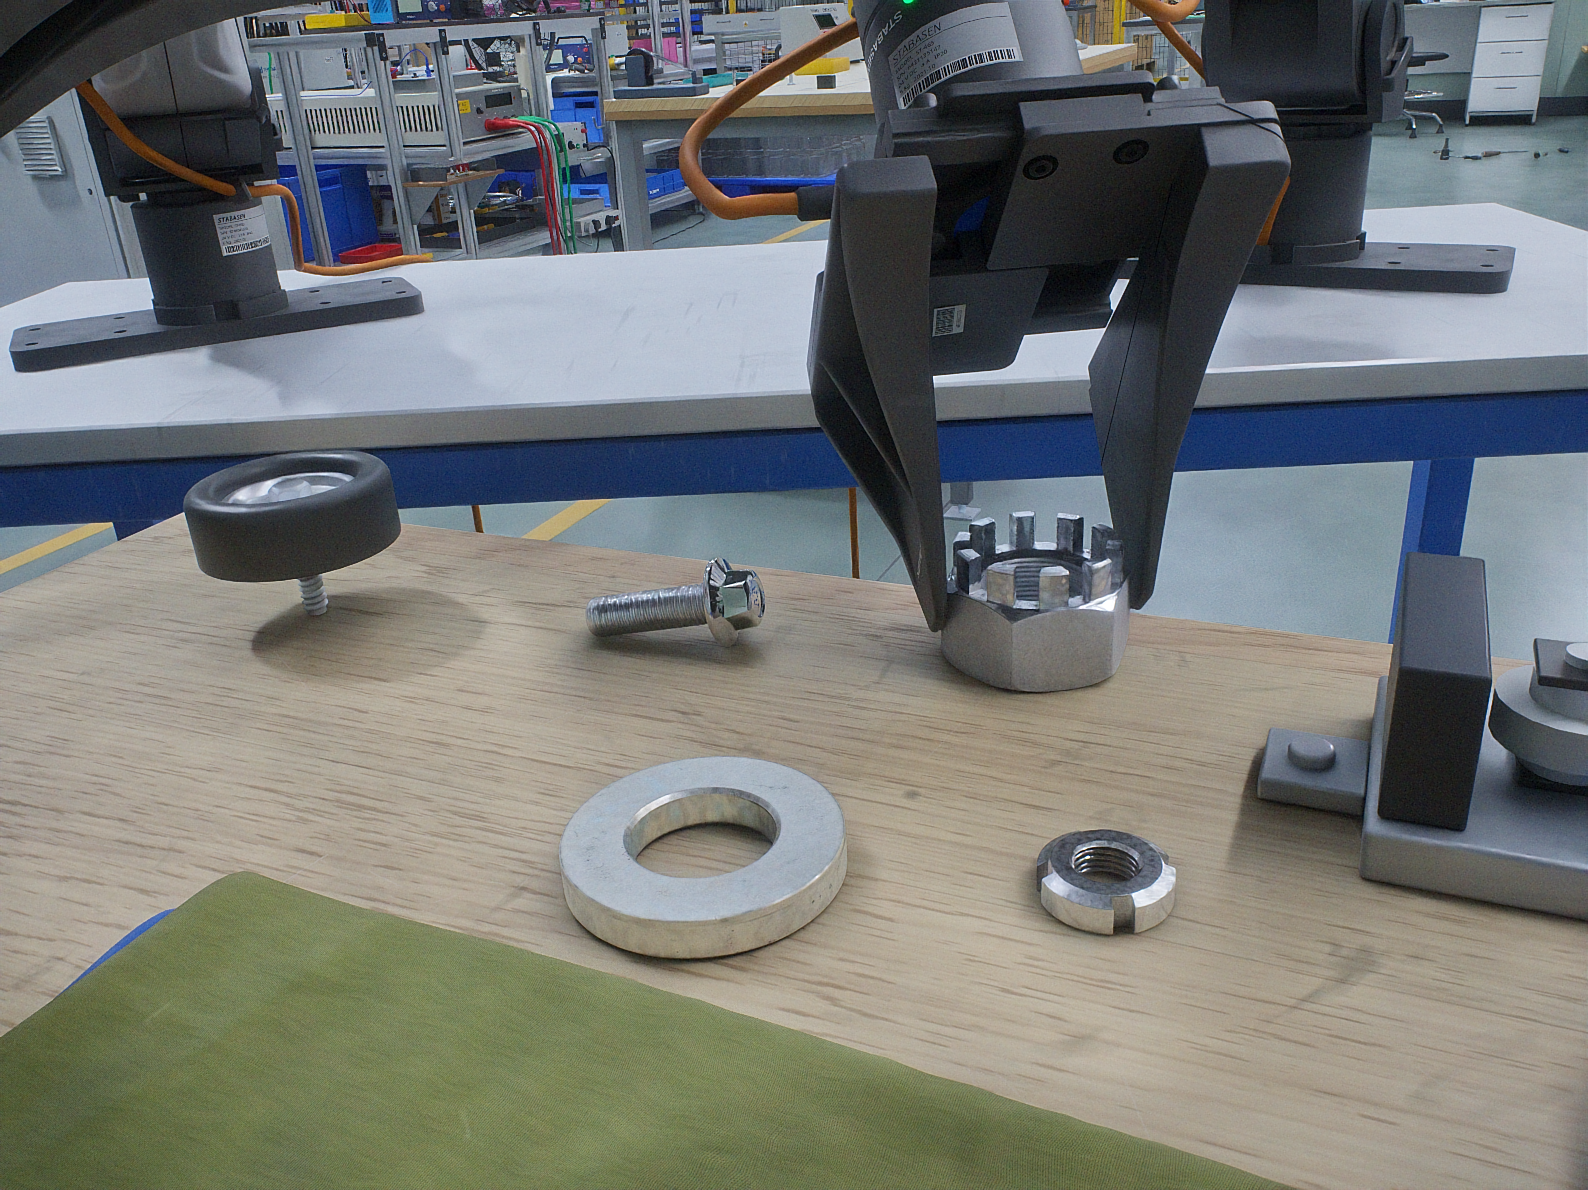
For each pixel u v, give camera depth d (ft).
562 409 1.760
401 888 0.925
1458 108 29.851
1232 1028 0.756
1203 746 1.034
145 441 1.792
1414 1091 0.707
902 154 1.004
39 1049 0.736
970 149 1.009
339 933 0.810
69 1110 0.693
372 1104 0.684
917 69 1.121
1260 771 0.963
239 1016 0.751
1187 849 0.913
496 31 14.796
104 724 1.174
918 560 1.158
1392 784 0.853
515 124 15.039
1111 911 0.826
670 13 21.955
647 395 1.762
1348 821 0.932
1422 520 2.937
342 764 1.086
